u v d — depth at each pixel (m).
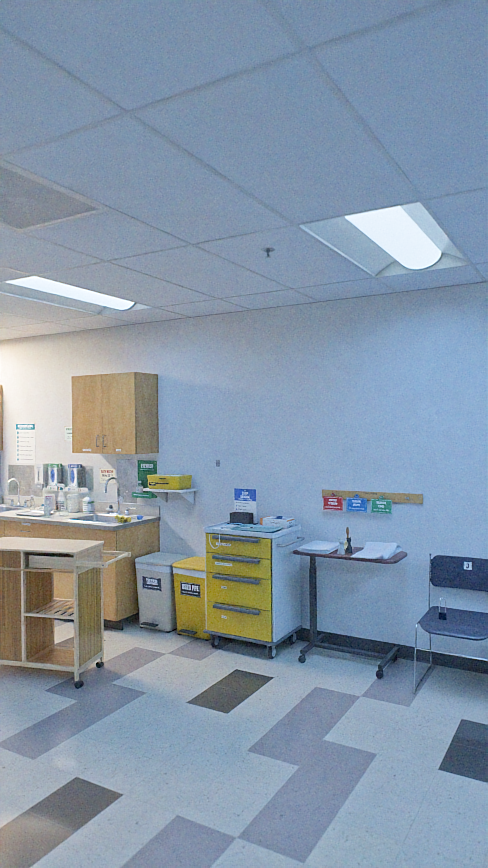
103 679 4.143
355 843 2.486
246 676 4.172
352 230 3.292
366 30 1.512
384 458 4.527
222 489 5.242
